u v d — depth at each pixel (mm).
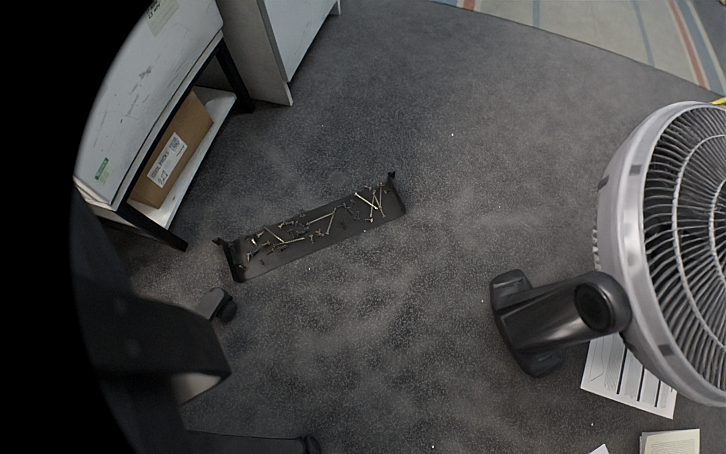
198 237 763
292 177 856
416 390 724
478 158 965
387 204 867
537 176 975
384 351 743
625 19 1369
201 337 303
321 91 966
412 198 887
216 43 662
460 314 798
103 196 455
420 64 1063
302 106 938
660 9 1481
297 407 674
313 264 786
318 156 888
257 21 668
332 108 950
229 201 807
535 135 1030
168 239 676
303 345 720
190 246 752
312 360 713
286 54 785
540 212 933
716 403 447
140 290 697
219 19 622
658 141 473
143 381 233
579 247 914
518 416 736
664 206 488
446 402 725
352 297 773
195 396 354
